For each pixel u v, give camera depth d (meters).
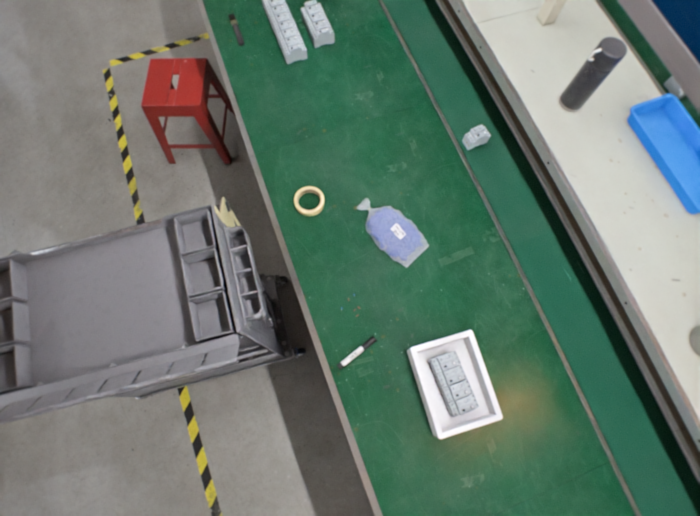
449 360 1.213
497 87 1.568
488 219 1.426
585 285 1.365
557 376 1.278
